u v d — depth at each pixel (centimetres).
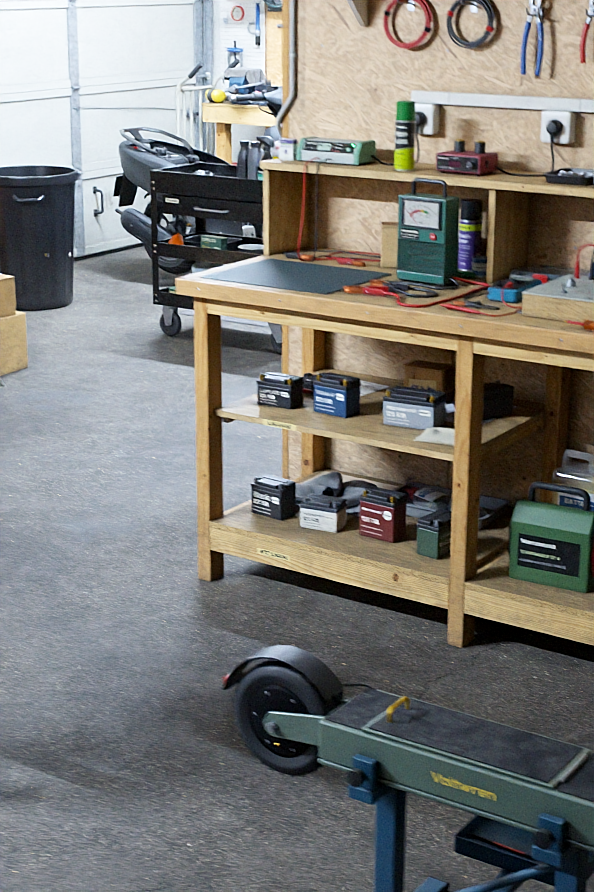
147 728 372.7
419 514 457.2
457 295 409.7
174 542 492.3
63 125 926.0
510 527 411.8
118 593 452.4
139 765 355.5
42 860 317.8
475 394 398.4
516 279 409.0
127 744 365.0
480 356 397.2
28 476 555.2
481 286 425.0
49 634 424.7
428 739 259.7
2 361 689.4
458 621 415.2
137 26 966.2
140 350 735.8
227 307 433.2
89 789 345.1
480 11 435.5
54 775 351.0
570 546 402.8
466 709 382.5
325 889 308.1
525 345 384.7
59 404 645.7
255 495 460.1
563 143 431.1
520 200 435.3
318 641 420.7
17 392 663.5
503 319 385.7
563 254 439.1
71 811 336.2
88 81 935.8
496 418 439.9
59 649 415.4
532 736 260.8
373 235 472.2
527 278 417.1
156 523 508.9
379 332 407.5
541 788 245.9
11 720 376.5
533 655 412.4
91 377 687.8
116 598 448.8
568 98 426.3
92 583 459.6
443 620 434.3
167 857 319.0
